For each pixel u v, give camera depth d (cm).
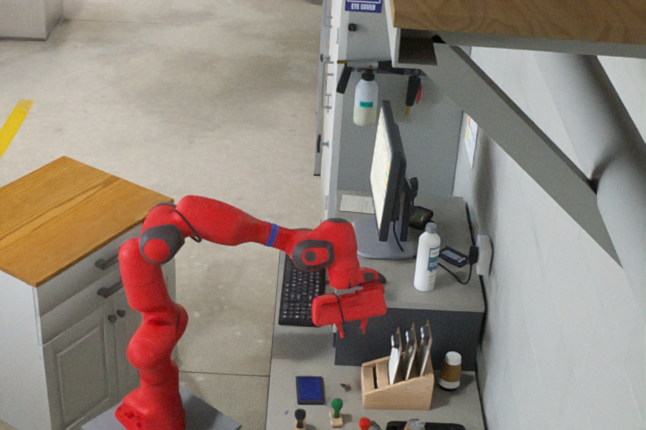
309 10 859.7
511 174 287.5
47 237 397.2
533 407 243.9
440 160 393.1
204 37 795.6
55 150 626.4
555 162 122.7
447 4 108.2
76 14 824.6
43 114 667.5
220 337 480.7
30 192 425.5
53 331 387.1
